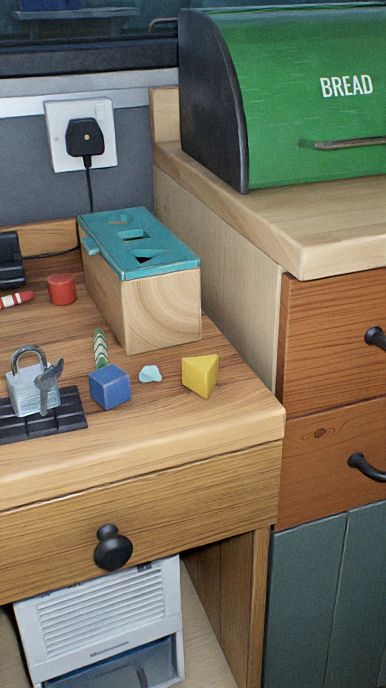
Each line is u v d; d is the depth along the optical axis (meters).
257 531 0.663
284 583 0.777
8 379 0.545
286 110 0.648
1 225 0.874
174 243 0.665
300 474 0.692
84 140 0.799
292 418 0.652
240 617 0.776
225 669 0.871
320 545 0.766
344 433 0.685
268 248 0.588
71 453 0.520
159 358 0.646
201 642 0.907
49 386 0.548
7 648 0.906
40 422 0.547
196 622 0.935
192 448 0.549
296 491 0.703
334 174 0.686
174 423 0.552
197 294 0.645
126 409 0.571
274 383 0.643
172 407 0.573
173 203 0.841
